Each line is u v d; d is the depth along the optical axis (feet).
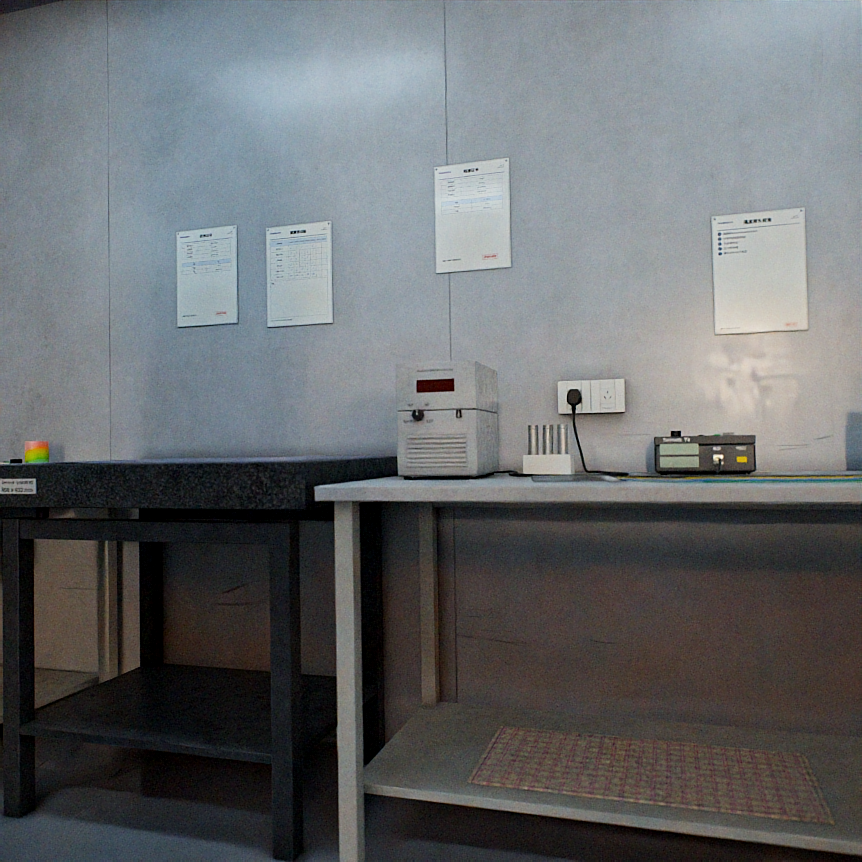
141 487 5.538
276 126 7.607
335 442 7.359
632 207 6.577
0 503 5.916
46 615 8.334
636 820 4.705
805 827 4.539
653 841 5.468
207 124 7.842
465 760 5.588
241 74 7.735
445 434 5.658
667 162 6.498
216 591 7.716
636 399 6.540
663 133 6.512
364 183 7.317
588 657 6.621
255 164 7.669
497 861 5.242
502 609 6.851
